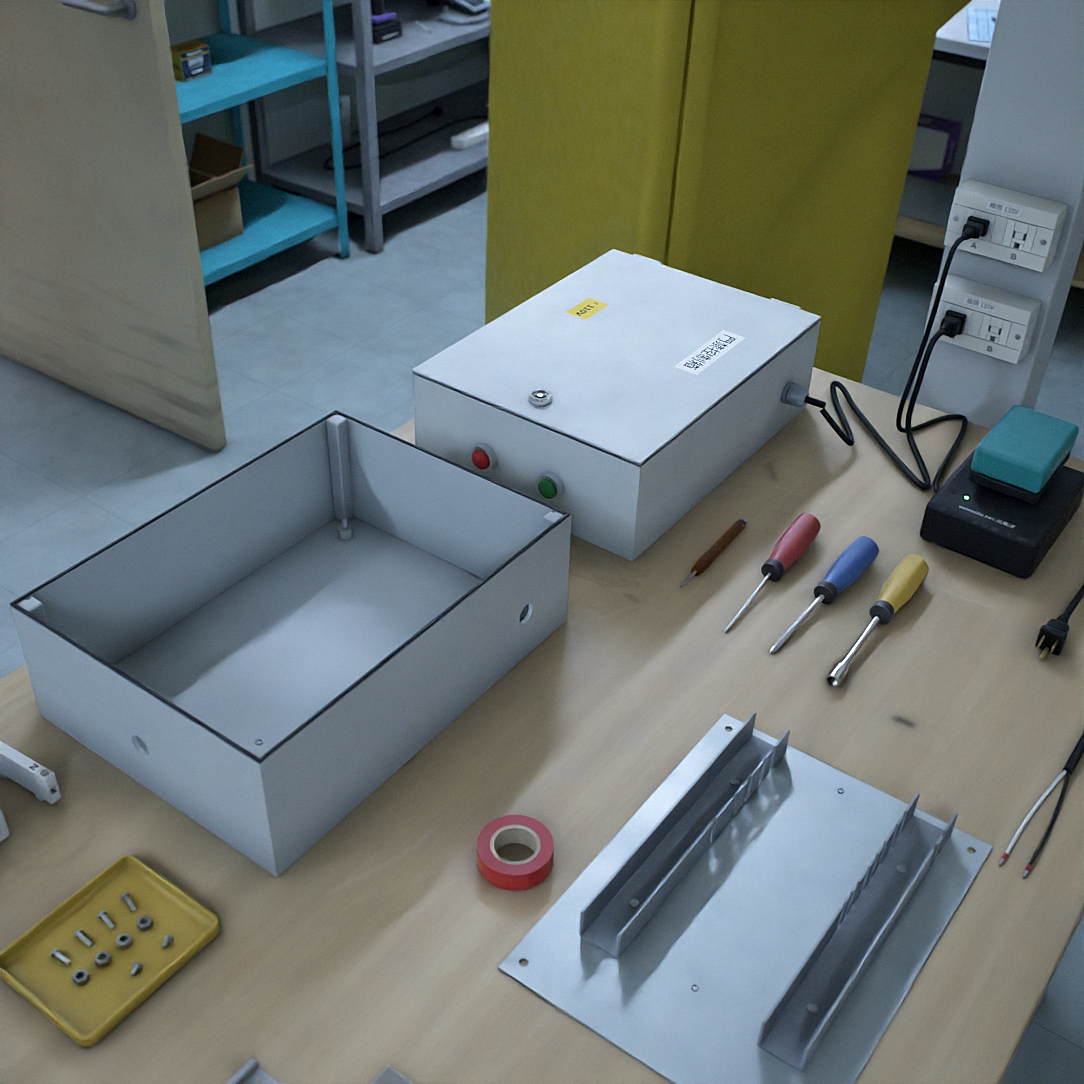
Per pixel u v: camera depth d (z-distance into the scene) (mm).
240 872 1050
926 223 3704
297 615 1297
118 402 3202
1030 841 1095
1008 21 1423
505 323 1535
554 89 2547
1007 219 1491
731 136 2276
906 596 1322
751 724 1166
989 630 1310
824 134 2344
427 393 1449
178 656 1245
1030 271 1543
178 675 1224
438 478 1312
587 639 1285
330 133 4223
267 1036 935
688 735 1184
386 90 4463
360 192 3982
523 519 1265
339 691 1212
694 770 1147
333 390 3321
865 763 1161
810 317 1564
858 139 2399
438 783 1131
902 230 3662
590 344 1499
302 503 1372
